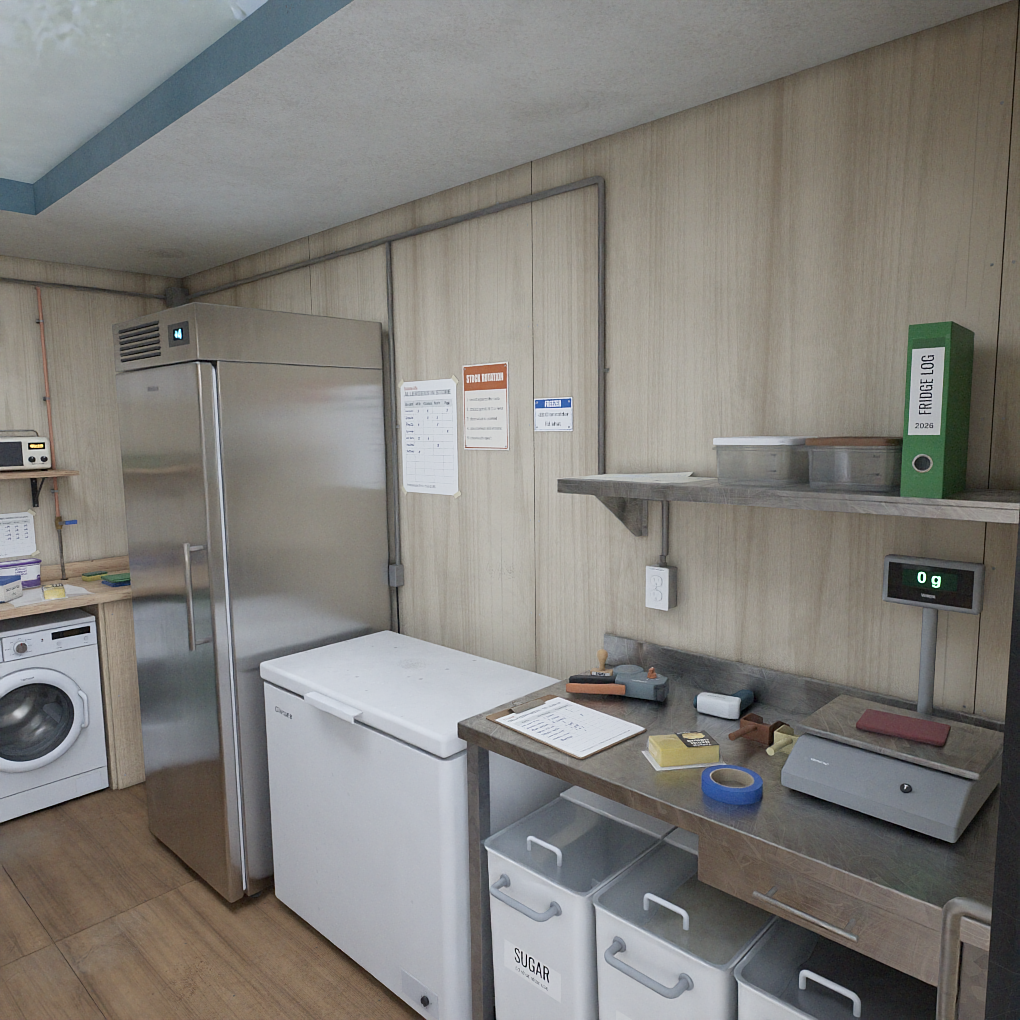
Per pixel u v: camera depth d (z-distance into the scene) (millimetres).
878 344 1630
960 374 1398
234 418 2370
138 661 2845
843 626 1740
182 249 3285
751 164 1784
